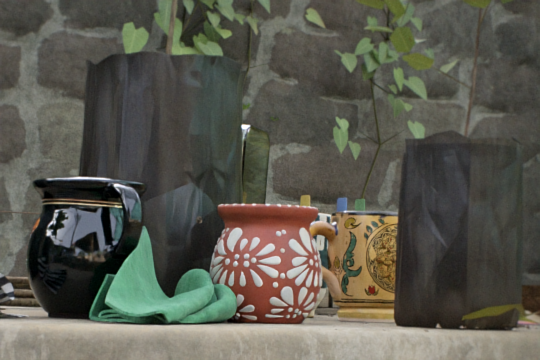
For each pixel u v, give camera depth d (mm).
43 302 1147
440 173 1178
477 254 1169
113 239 1127
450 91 4060
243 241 1172
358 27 3907
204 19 3690
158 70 1262
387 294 1345
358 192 3923
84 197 1129
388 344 1100
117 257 1121
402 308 1202
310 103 3846
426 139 1187
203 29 3689
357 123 3930
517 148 1190
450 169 1175
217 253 1192
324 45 3862
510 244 1182
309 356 1067
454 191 1172
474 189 1169
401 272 1202
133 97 1264
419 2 4003
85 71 3543
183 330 1023
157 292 1147
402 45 1253
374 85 3953
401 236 1205
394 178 3990
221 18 3712
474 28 4084
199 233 1272
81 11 3543
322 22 3730
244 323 1170
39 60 3495
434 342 1121
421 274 1187
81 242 1121
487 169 1171
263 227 1173
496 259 1175
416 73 3996
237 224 1184
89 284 1123
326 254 1463
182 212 1266
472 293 1168
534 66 4200
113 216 1135
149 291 1124
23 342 967
